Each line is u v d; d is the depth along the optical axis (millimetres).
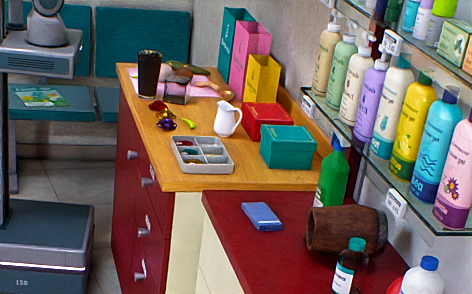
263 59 2889
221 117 2639
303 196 2341
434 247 1927
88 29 4266
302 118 2772
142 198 2801
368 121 1829
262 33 2975
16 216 3466
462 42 1441
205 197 2274
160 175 2368
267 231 2130
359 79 1880
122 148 3245
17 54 2961
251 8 3373
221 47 3225
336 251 1997
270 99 2830
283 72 3004
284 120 2648
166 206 2394
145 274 2751
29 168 4511
